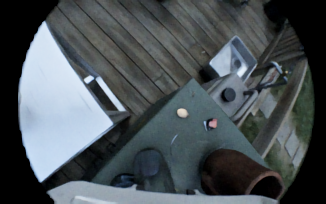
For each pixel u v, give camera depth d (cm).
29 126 24.2
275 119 59.9
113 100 89.0
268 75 84.7
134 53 107.4
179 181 35.2
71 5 96.6
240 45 108.6
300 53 72.6
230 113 69.6
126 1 107.9
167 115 35.3
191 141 36.5
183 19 119.2
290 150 215.4
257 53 138.2
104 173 31.0
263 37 142.6
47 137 25.2
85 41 98.9
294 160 220.2
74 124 26.7
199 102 37.6
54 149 25.4
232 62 113.2
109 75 102.2
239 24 134.8
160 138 34.6
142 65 108.4
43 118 25.2
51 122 25.6
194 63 119.3
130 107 104.7
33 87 24.8
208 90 77.4
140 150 33.3
